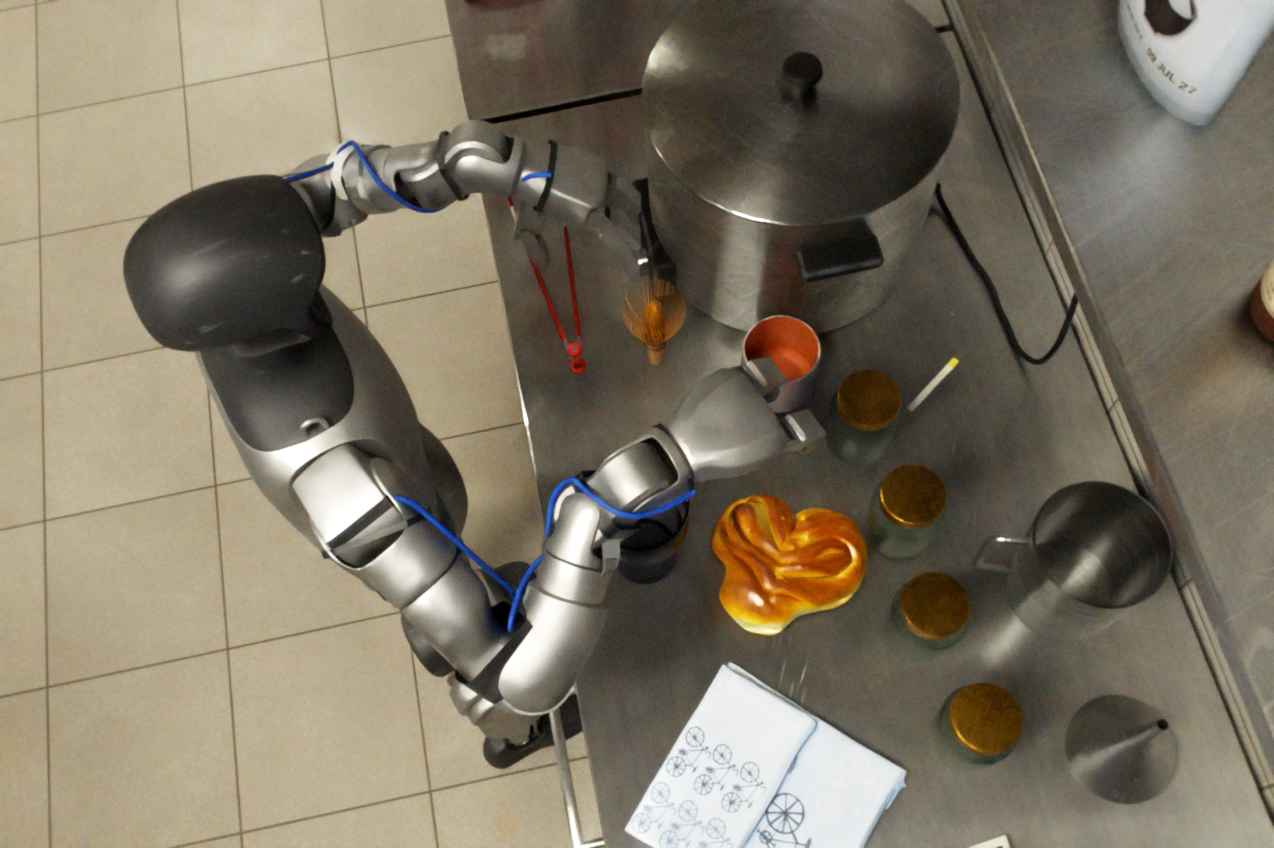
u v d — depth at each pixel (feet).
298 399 3.288
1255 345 2.414
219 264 2.788
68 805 6.609
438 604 3.270
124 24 8.752
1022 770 3.892
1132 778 3.760
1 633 7.011
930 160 3.857
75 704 6.825
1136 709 3.843
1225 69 2.462
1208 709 3.937
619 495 3.238
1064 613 3.773
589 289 4.669
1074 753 3.863
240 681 6.827
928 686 4.010
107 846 6.513
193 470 7.351
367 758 6.622
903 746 3.940
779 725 3.932
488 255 7.841
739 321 4.421
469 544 7.073
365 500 3.229
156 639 6.948
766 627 4.071
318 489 3.263
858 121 3.900
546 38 5.156
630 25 5.159
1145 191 2.565
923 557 4.183
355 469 3.250
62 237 8.061
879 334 4.527
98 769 6.676
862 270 3.900
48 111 8.479
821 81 3.965
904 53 4.005
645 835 3.815
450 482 5.138
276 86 8.463
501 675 3.329
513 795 6.505
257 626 6.947
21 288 7.922
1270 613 2.206
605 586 3.355
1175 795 3.839
